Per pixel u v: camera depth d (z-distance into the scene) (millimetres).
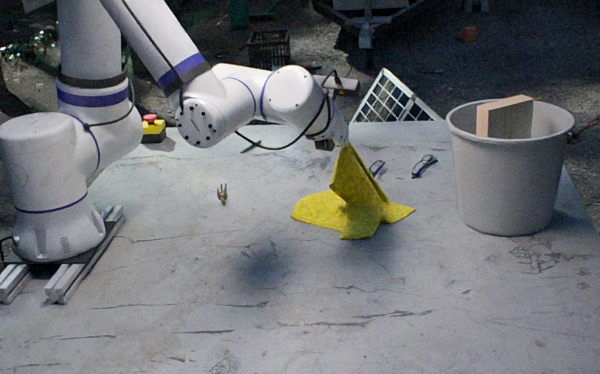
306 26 7355
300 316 1476
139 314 1519
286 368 1333
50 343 1448
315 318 1466
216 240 1783
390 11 7738
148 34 1354
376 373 1305
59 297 1564
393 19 5759
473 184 1683
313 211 1860
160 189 2073
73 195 1638
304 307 1503
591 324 1392
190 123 1399
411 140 2283
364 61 6078
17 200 1621
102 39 1627
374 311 1475
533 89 5157
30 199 1603
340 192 1852
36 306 1571
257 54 6293
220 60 6406
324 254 1690
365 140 2307
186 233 1826
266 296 1549
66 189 1620
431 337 1387
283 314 1486
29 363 1395
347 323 1444
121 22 1384
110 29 1631
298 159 2204
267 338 1417
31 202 1606
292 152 2257
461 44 6371
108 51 1649
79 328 1488
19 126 1596
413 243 1709
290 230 1805
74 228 1651
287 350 1380
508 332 1386
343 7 6116
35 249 1637
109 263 1716
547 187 1662
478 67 5717
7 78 6316
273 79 1454
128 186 2106
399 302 1498
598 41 6161
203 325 1469
